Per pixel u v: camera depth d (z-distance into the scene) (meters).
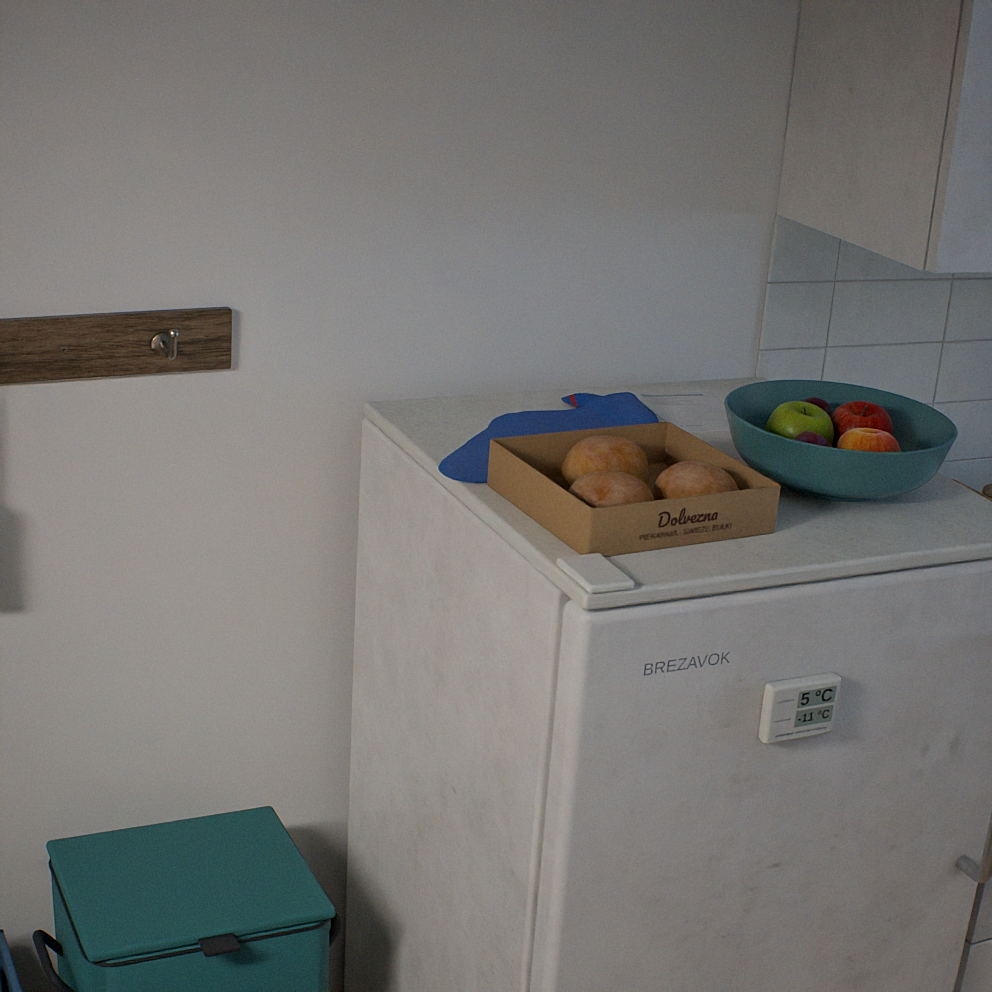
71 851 1.908
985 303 2.362
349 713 2.149
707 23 2.006
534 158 1.973
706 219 2.111
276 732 2.110
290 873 1.912
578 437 1.741
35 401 1.811
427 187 1.926
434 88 1.883
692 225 2.105
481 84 1.907
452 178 1.936
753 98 2.074
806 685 1.614
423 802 1.888
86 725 1.986
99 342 1.803
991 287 2.356
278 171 1.838
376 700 1.995
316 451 1.989
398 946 2.021
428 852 1.891
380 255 1.932
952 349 2.366
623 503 1.572
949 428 1.788
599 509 1.534
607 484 1.582
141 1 1.699
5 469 1.824
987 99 1.828
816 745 1.674
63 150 1.722
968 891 1.874
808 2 2.036
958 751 1.775
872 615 1.641
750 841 1.683
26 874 2.023
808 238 2.183
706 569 1.552
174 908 1.825
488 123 1.929
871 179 1.966
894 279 2.274
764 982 1.775
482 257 1.991
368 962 2.134
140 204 1.782
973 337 2.375
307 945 1.855
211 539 1.970
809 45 2.045
